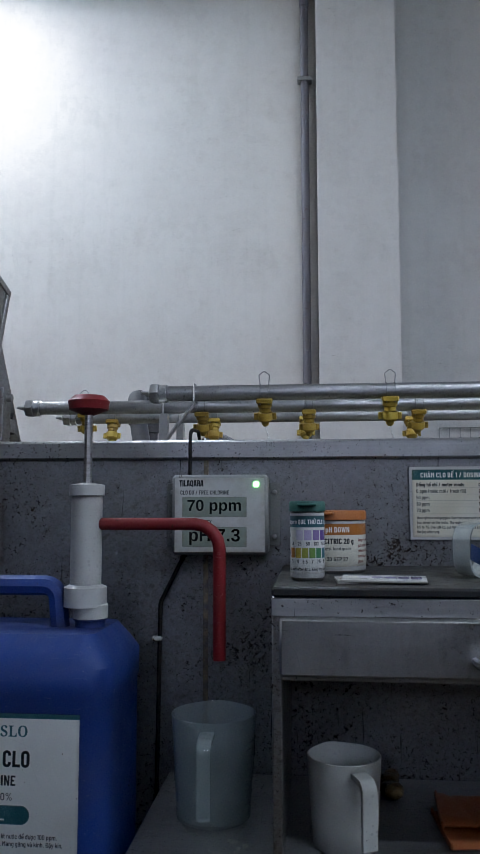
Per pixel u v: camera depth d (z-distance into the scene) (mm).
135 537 1232
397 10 3953
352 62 3687
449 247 3804
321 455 1209
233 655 1199
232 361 3851
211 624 1207
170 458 1234
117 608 1224
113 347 3917
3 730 960
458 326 3761
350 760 982
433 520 1185
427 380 3749
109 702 972
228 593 1209
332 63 3696
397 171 3612
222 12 4044
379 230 3592
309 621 870
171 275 3926
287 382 3814
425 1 3944
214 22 4043
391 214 3594
